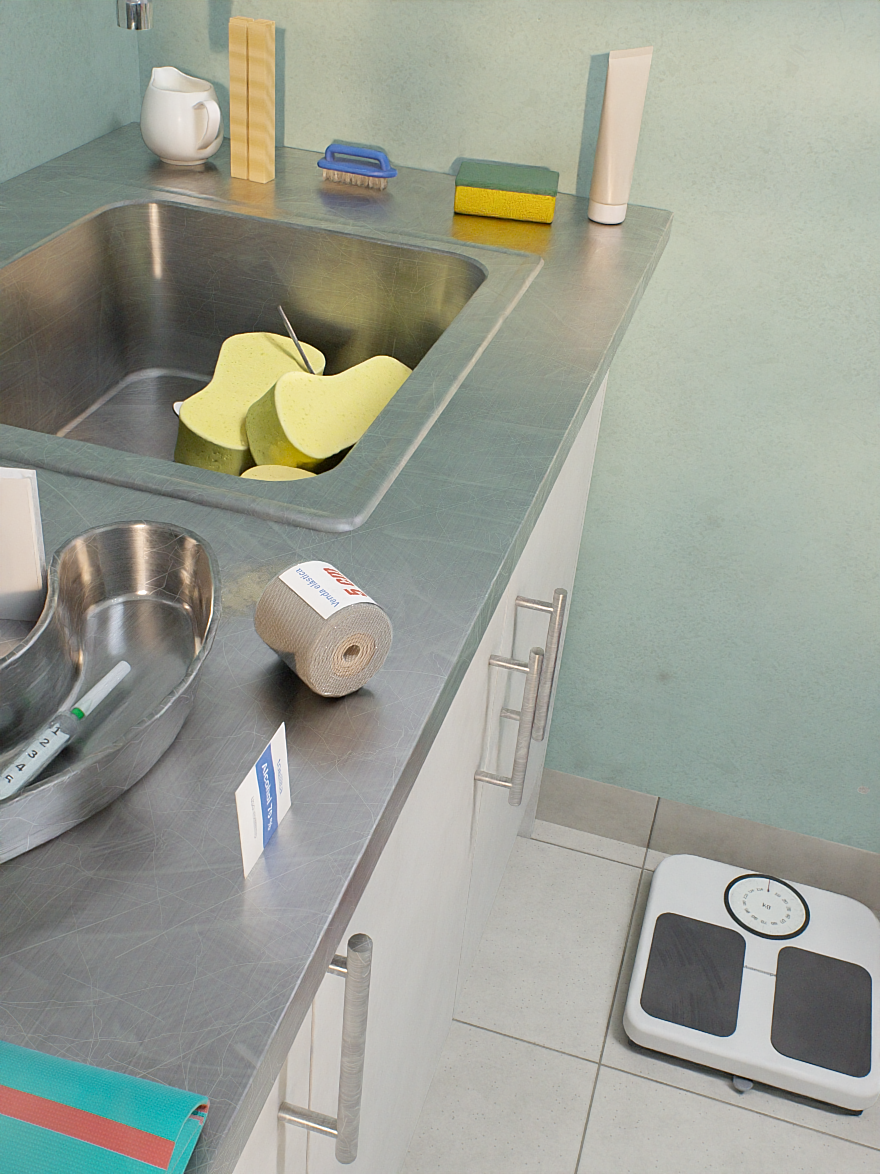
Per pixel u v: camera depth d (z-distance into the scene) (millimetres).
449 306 1205
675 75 1300
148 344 1301
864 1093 1472
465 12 1326
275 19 1385
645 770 1772
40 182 1249
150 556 685
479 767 1149
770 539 1535
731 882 1719
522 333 1042
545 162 1381
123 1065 458
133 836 550
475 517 794
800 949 1634
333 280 1227
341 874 541
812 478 1480
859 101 1264
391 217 1258
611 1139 1460
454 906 1196
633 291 1141
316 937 512
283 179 1331
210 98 1314
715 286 1397
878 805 1691
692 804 1779
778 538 1531
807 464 1472
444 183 1364
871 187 1301
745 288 1389
